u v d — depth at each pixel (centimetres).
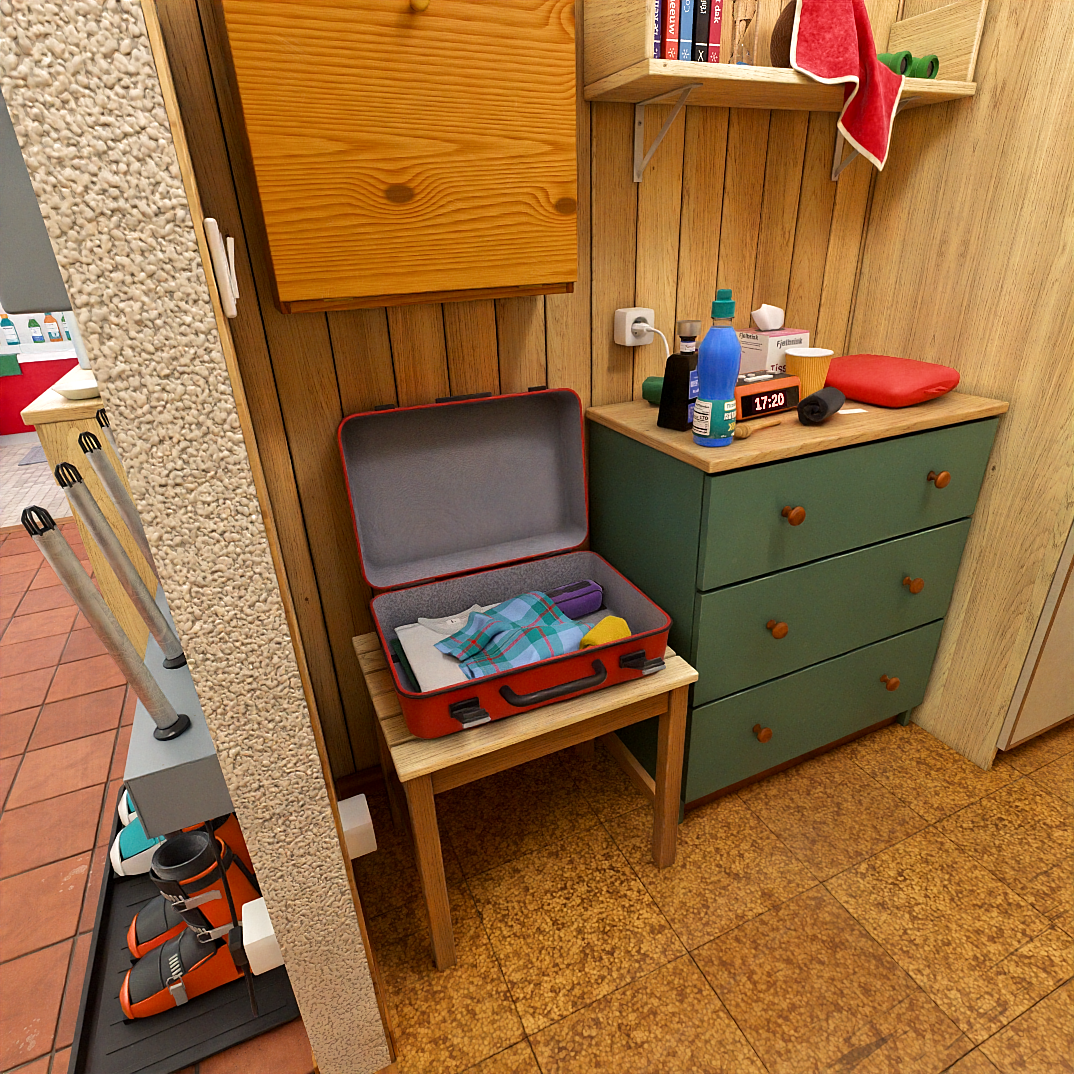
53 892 125.8
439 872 100.2
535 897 121.0
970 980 105.1
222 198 93.9
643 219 121.6
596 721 103.2
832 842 129.5
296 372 106.7
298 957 81.5
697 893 120.6
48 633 212.3
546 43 90.2
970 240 124.6
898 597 133.1
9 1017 105.3
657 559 119.3
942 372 122.3
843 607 126.6
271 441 109.2
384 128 86.1
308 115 82.1
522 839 132.8
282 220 85.2
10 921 120.6
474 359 118.3
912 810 135.9
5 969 112.5
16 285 56.1
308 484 114.4
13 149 52.8
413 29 83.3
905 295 138.9
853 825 133.0
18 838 137.7
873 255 143.7
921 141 129.2
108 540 87.6
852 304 150.6
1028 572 127.5
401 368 113.5
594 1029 100.6
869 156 108.9
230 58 79.7
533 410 123.8
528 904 119.8
